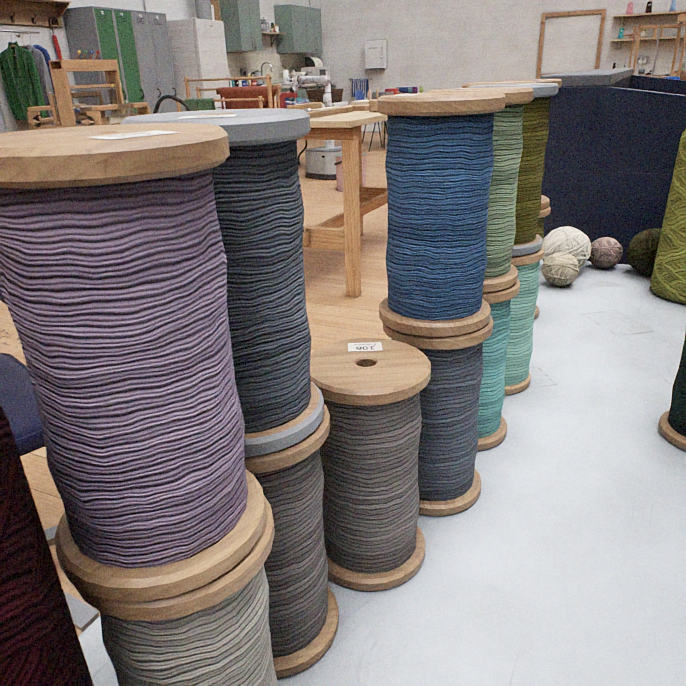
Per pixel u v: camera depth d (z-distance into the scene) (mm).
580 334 786
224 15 9159
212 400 206
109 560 213
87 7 6610
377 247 4054
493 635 373
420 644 369
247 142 236
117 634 234
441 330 410
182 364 192
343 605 398
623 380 668
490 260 487
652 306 868
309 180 6712
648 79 1997
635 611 386
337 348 402
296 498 315
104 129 200
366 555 402
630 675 346
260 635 256
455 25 10527
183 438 200
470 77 10737
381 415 361
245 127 233
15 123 6464
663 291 884
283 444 292
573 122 1080
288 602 337
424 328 411
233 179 245
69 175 154
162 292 178
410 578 417
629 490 496
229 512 226
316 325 2829
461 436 456
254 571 232
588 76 1044
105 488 197
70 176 154
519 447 557
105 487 197
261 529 239
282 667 348
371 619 387
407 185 386
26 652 178
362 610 394
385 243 4142
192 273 185
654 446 551
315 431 310
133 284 174
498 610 390
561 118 1086
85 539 214
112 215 166
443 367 429
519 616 385
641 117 1034
